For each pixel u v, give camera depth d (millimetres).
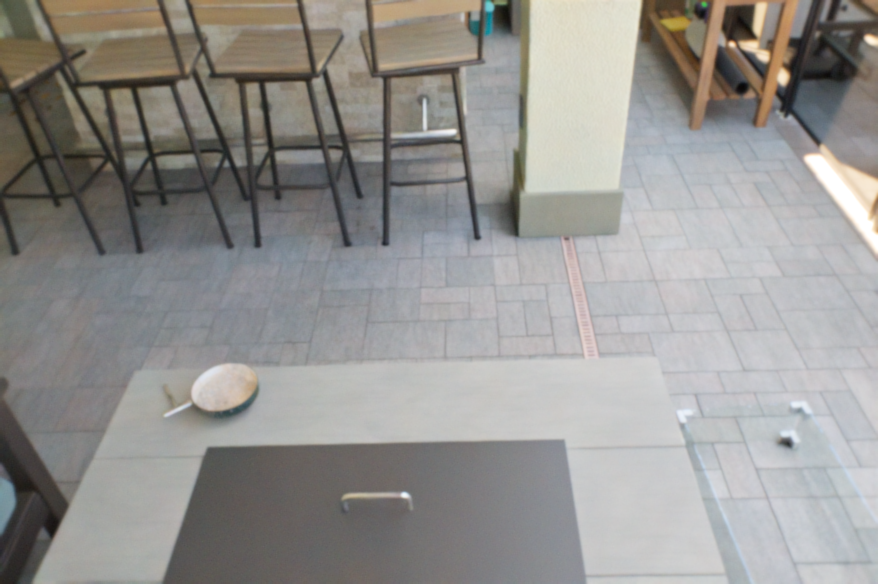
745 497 1961
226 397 1478
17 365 2516
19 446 1681
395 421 1410
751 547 1846
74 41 3173
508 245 2918
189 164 3542
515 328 2531
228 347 2532
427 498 1266
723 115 3696
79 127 3429
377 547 1198
